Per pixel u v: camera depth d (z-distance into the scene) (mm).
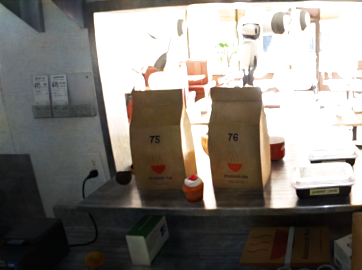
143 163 896
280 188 972
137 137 884
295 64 1671
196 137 1773
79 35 901
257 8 1197
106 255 893
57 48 899
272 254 953
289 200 899
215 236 1054
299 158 1225
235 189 956
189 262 910
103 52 949
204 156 1224
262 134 984
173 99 928
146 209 816
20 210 1014
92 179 1018
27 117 938
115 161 1018
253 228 1089
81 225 1027
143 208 815
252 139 930
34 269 709
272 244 1003
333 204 880
